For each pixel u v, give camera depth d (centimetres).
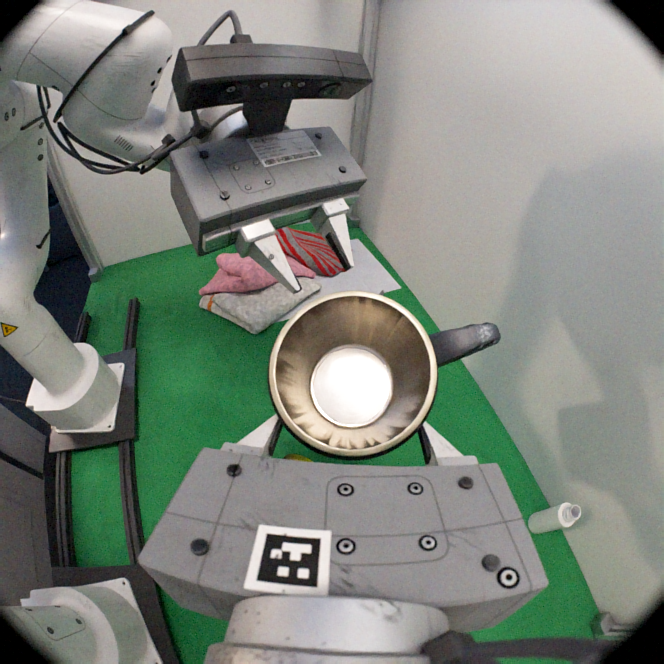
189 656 20.1
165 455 38.6
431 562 7.1
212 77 10.5
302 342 19.4
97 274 61.6
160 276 64.4
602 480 25.5
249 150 17.5
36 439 95.5
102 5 9.2
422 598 6.0
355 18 42.4
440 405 47.0
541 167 27.5
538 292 33.7
